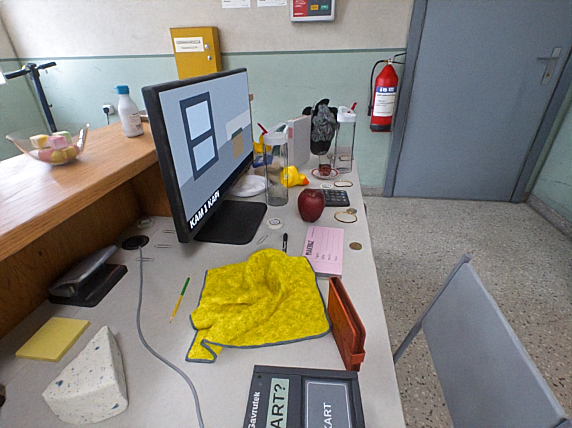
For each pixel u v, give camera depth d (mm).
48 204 411
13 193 447
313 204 777
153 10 2165
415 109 2215
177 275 644
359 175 2556
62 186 467
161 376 444
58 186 467
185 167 546
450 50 2000
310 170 1177
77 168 539
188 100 540
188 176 560
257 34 2140
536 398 360
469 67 2031
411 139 2327
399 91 2177
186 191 556
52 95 2622
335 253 686
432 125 2252
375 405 401
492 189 2426
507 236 2023
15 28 2381
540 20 1851
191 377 442
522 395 379
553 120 2099
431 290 1595
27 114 2605
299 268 609
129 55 2350
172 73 2369
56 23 2314
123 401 394
